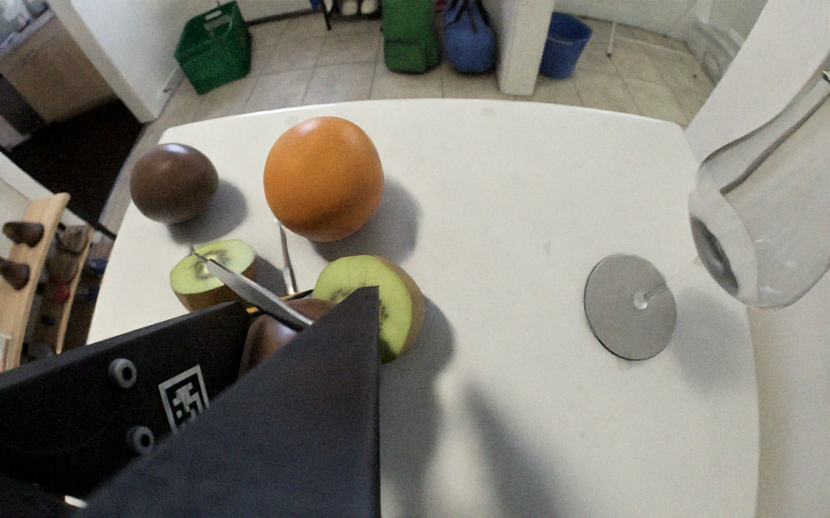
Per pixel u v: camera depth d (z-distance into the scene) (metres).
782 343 0.179
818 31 0.091
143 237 0.227
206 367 0.083
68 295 0.887
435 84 1.474
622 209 0.205
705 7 1.372
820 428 0.115
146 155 0.181
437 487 0.151
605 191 0.212
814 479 0.102
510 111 0.246
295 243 0.212
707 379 0.154
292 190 0.155
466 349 0.179
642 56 1.559
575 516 0.136
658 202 0.206
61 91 1.542
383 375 0.176
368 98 1.464
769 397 0.183
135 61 1.346
